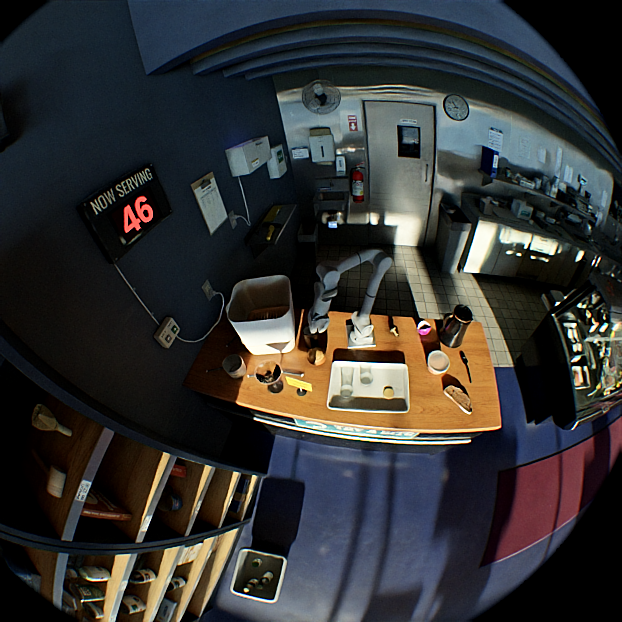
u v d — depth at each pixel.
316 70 1.644
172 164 0.923
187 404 1.174
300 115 2.122
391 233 2.937
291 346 1.109
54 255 0.493
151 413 0.915
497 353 1.547
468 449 1.110
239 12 0.354
